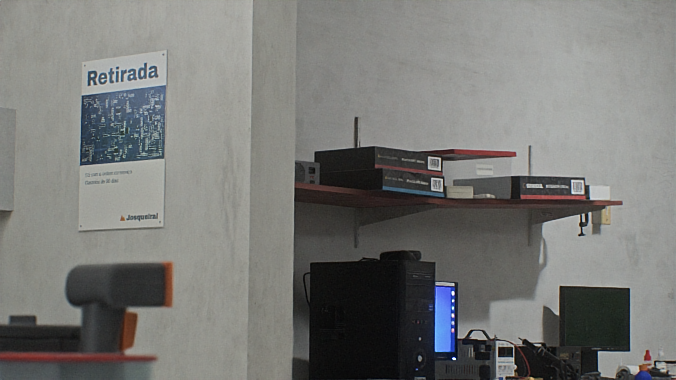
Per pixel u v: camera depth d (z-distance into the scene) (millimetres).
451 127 6705
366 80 6320
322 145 6115
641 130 7804
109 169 4208
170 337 4037
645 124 7834
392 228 6396
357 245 6218
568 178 6530
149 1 4165
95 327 1610
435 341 6150
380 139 6366
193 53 4056
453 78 6730
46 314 4323
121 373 1743
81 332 1620
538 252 7124
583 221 7398
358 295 5702
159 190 4091
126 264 1615
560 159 7283
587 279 7401
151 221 4101
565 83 7341
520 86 7081
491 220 6880
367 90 6322
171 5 4115
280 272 3974
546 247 7171
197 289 3992
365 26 6330
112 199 4194
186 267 4020
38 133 4394
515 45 7067
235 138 3949
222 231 3954
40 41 4415
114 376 1619
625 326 7227
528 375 6347
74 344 1697
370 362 5649
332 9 6191
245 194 3916
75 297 1624
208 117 4009
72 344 1695
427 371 5663
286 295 3986
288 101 4022
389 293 5620
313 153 6076
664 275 7900
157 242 4088
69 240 4288
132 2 4204
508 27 7034
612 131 7613
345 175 5769
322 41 6141
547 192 6417
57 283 4305
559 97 7300
